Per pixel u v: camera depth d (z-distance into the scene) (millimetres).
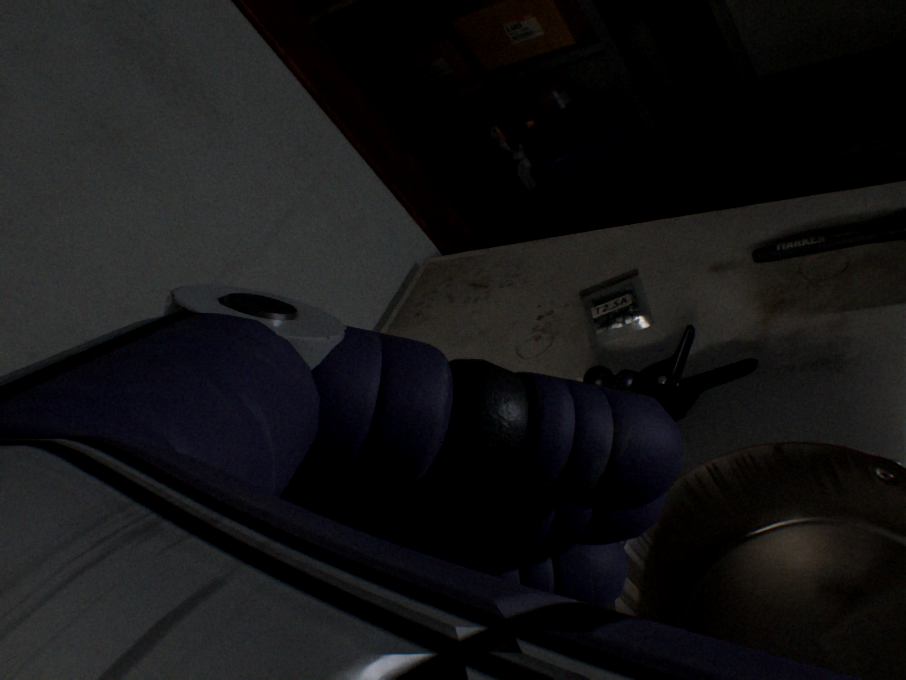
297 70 807
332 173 853
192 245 710
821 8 1895
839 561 414
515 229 2367
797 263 598
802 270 590
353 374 55
